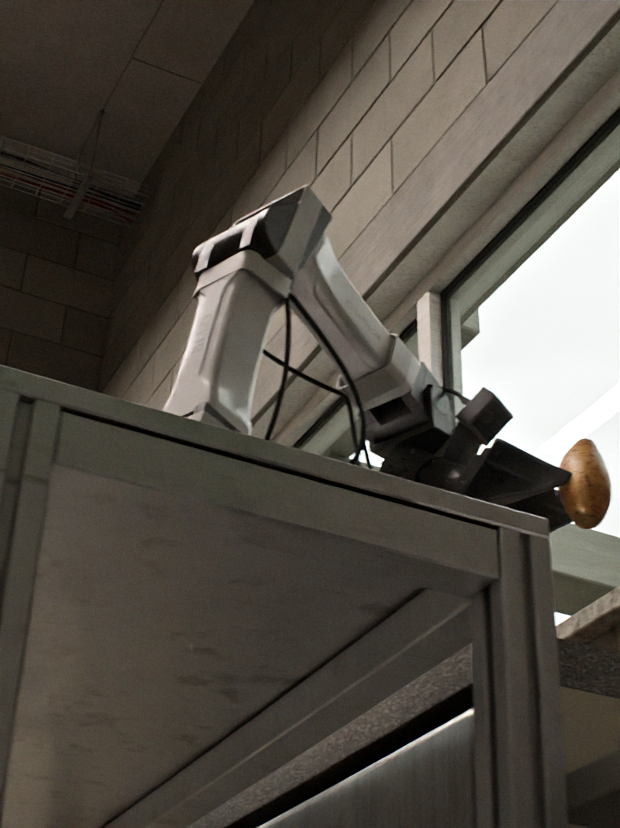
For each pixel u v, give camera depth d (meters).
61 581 0.945
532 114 2.557
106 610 0.982
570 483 1.185
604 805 0.791
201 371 1.097
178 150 5.156
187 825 1.314
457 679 1.021
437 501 0.843
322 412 3.359
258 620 0.987
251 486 0.788
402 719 1.080
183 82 5.120
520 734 0.778
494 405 1.307
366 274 3.058
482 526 0.853
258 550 0.895
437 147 2.895
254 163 4.153
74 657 1.059
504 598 0.827
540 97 2.520
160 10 4.823
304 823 1.183
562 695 0.996
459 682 1.017
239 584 0.938
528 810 0.753
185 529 0.874
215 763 1.199
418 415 1.329
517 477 1.210
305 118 3.815
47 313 5.299
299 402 3.414
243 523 0.787
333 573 0.919
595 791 0.781
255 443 0.803
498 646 0.815
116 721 1.177
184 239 4.670
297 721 1.062
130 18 4.859
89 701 1.139
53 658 1.063
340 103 3.577
